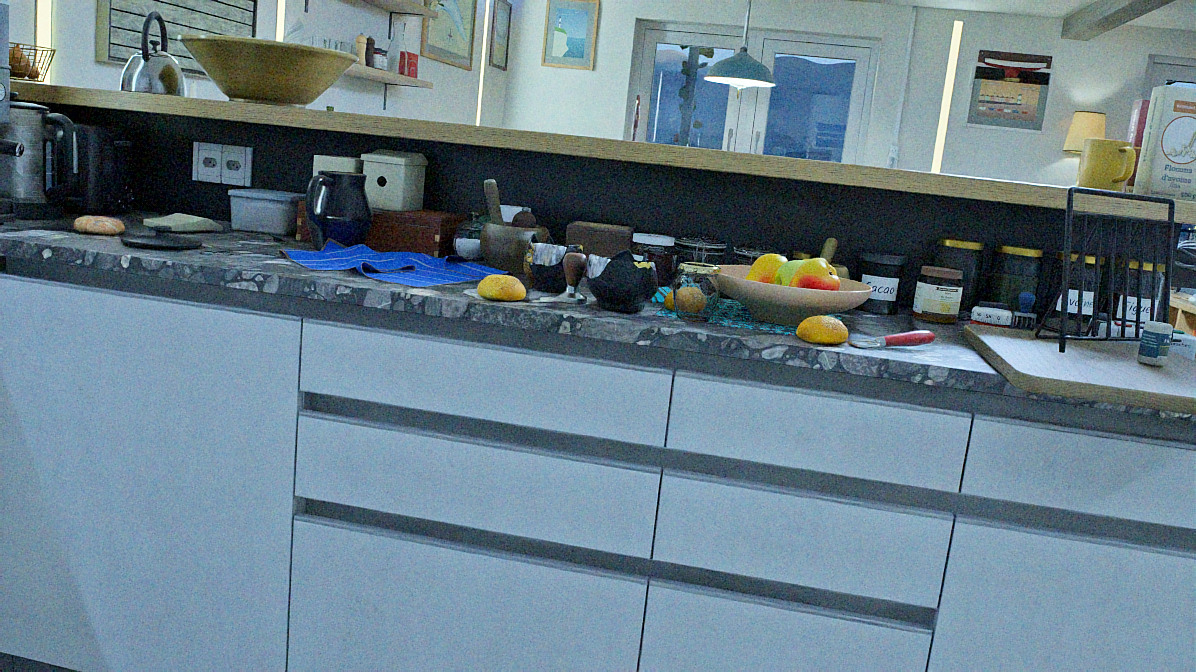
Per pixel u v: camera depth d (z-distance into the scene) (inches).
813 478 58.26
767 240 79.01
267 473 63.37
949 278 68.98
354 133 84.45
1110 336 58.68
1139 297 59.71
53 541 67.63
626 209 80.86
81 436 65.78
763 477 58.85
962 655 56.34
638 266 59.40
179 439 64.28
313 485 62.84
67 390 65.42
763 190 78.45
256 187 87.05
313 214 70.30
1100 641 54.66
